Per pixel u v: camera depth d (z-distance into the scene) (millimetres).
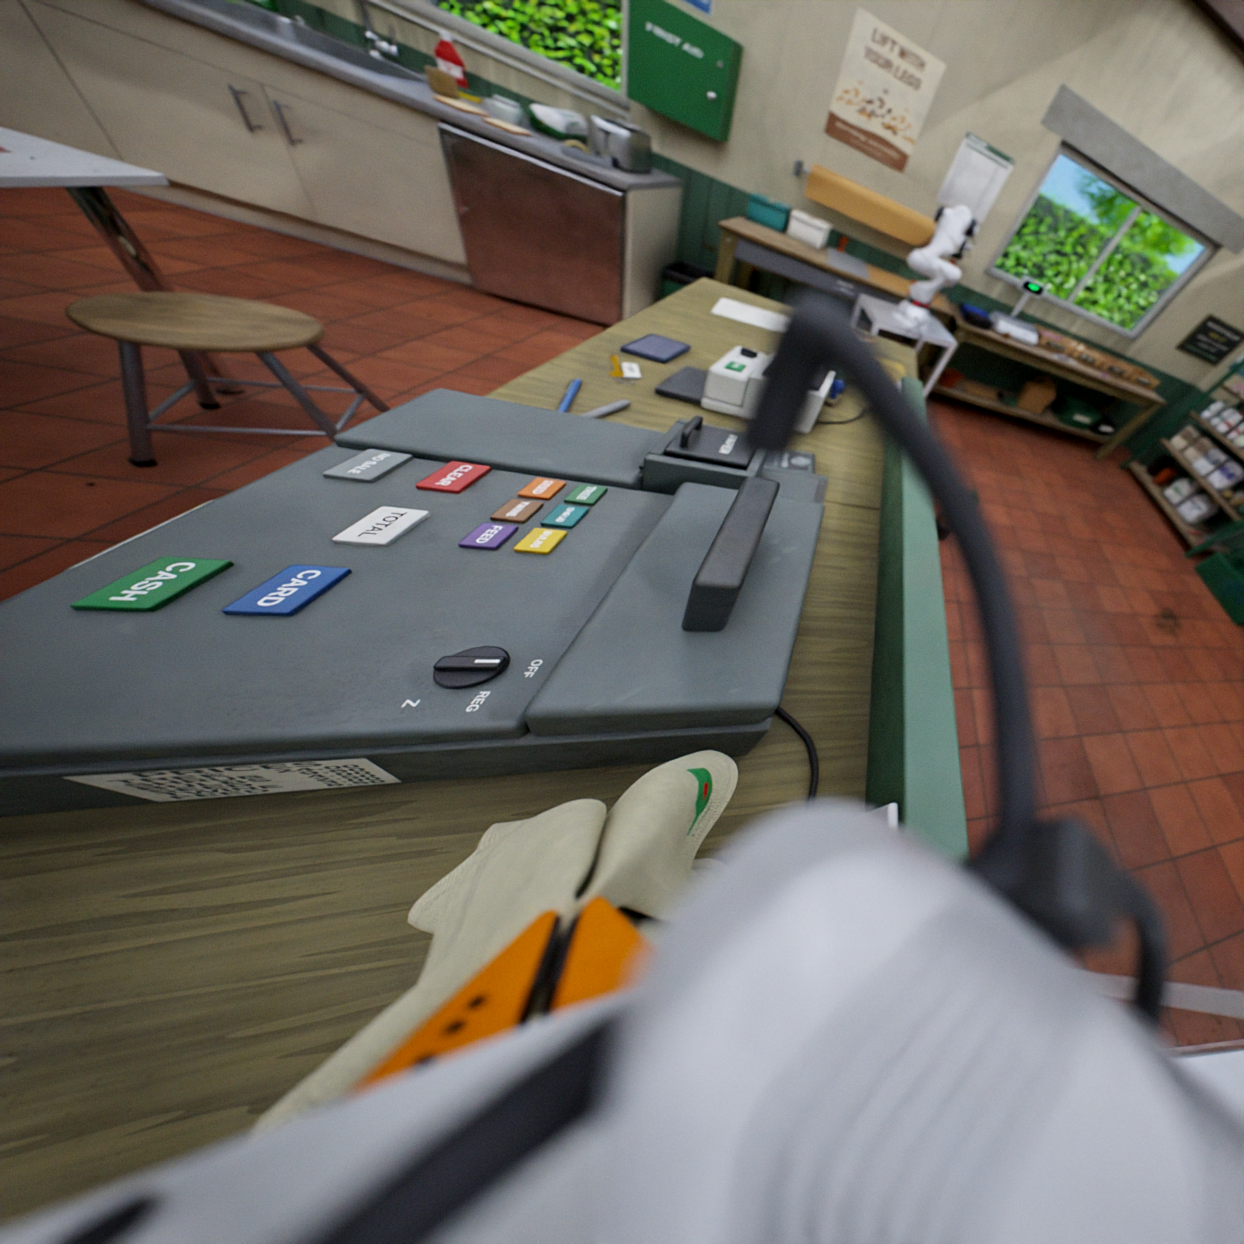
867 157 2301
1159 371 3758
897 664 465
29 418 999
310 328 1046
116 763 219
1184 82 2264
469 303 1965
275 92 1496
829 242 2585
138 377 927
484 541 345
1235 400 3528
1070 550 2424
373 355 1528
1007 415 3739
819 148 2241
